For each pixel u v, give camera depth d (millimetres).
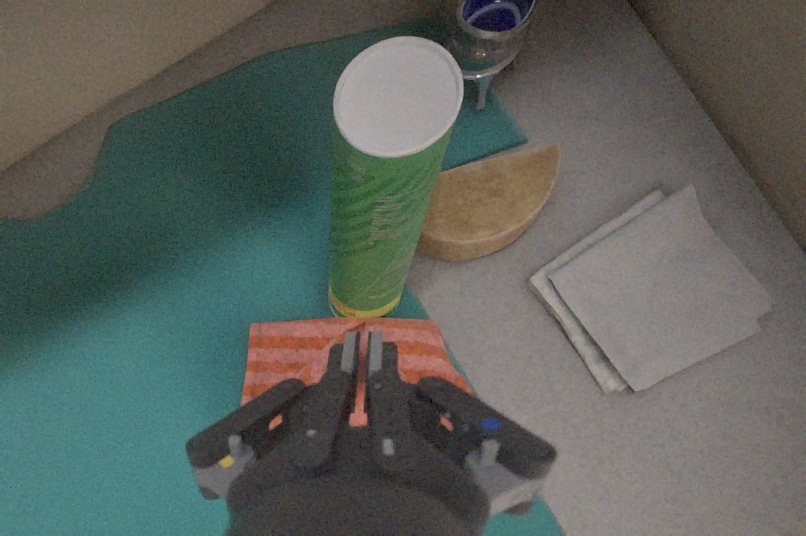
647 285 358
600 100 383
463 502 126
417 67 227
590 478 362
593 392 367
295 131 422
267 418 169
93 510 426
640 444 358
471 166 366
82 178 457
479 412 150
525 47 396
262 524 102
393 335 367
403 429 142
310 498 100
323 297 406
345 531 91
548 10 395
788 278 351
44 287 452
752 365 350
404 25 413
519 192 360
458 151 397
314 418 152
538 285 371
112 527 421
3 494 442
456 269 391
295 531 94
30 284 455
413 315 393
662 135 373
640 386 346
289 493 104
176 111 443
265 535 99
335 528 92
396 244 291
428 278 394
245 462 161
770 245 354
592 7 389
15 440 444
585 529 360
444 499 127
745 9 328
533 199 358
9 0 362
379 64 230
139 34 420
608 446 362
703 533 347
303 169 418
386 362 188
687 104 371
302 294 409
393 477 129
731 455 348
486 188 363
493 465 142
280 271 414
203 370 419
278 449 153
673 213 354
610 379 360
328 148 415
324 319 385
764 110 342
